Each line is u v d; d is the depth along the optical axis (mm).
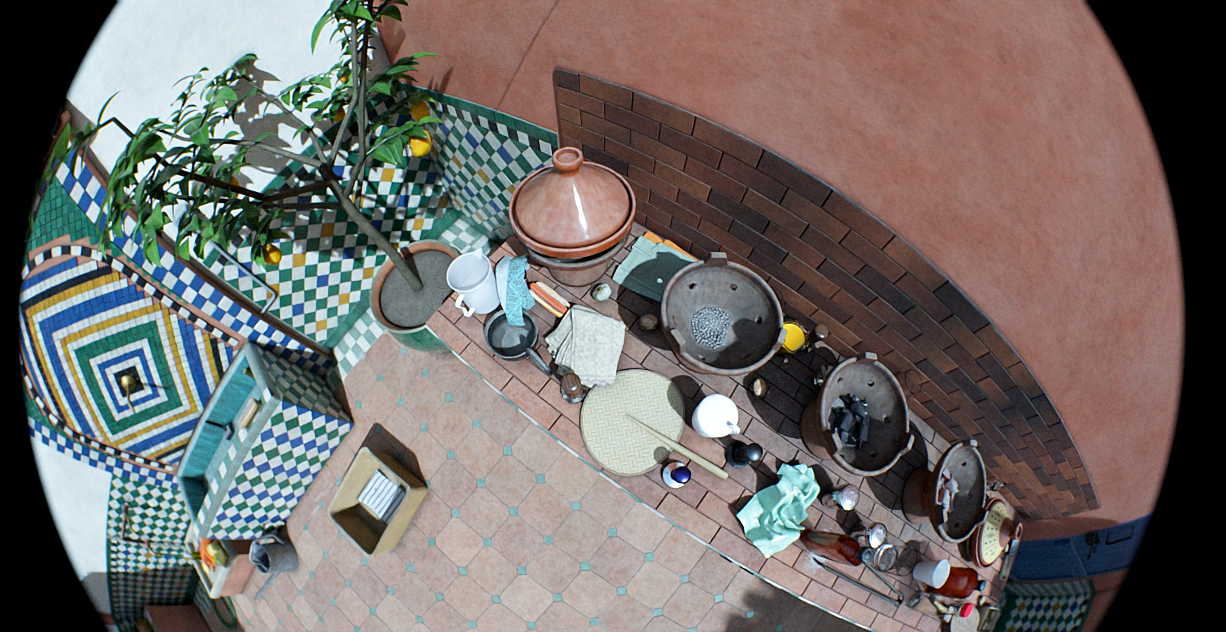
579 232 676
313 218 1192
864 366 661
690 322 777
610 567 1280
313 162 702
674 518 685
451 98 1034
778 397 793
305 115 889
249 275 1000
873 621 517
